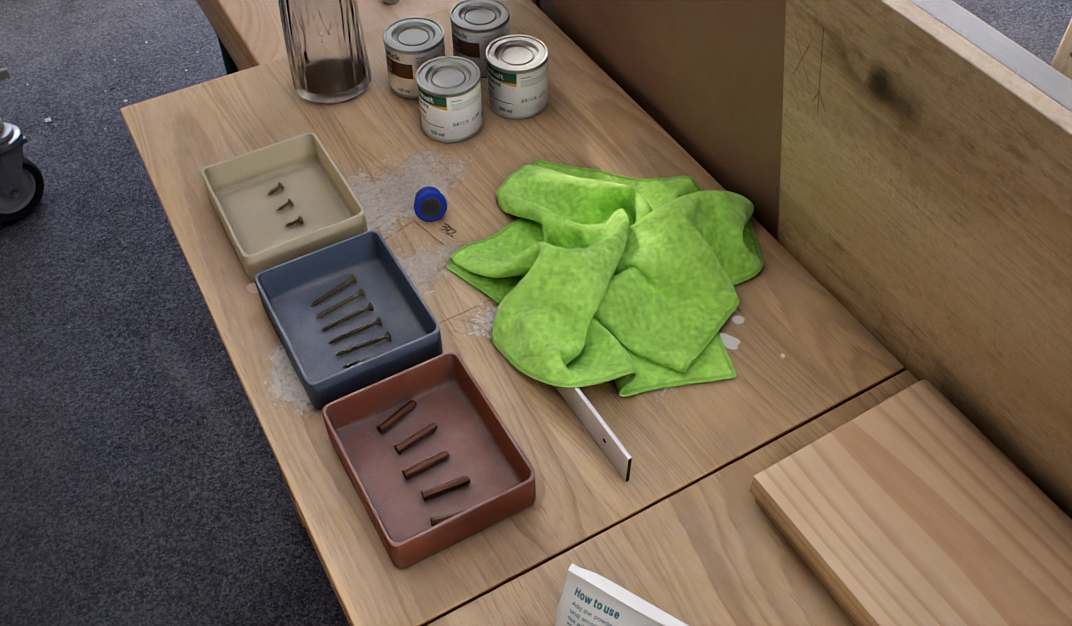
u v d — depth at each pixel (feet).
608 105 3.239
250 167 2.927
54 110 7.717
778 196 2.772
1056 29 8.593
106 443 5.662
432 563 2.159
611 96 3.272
